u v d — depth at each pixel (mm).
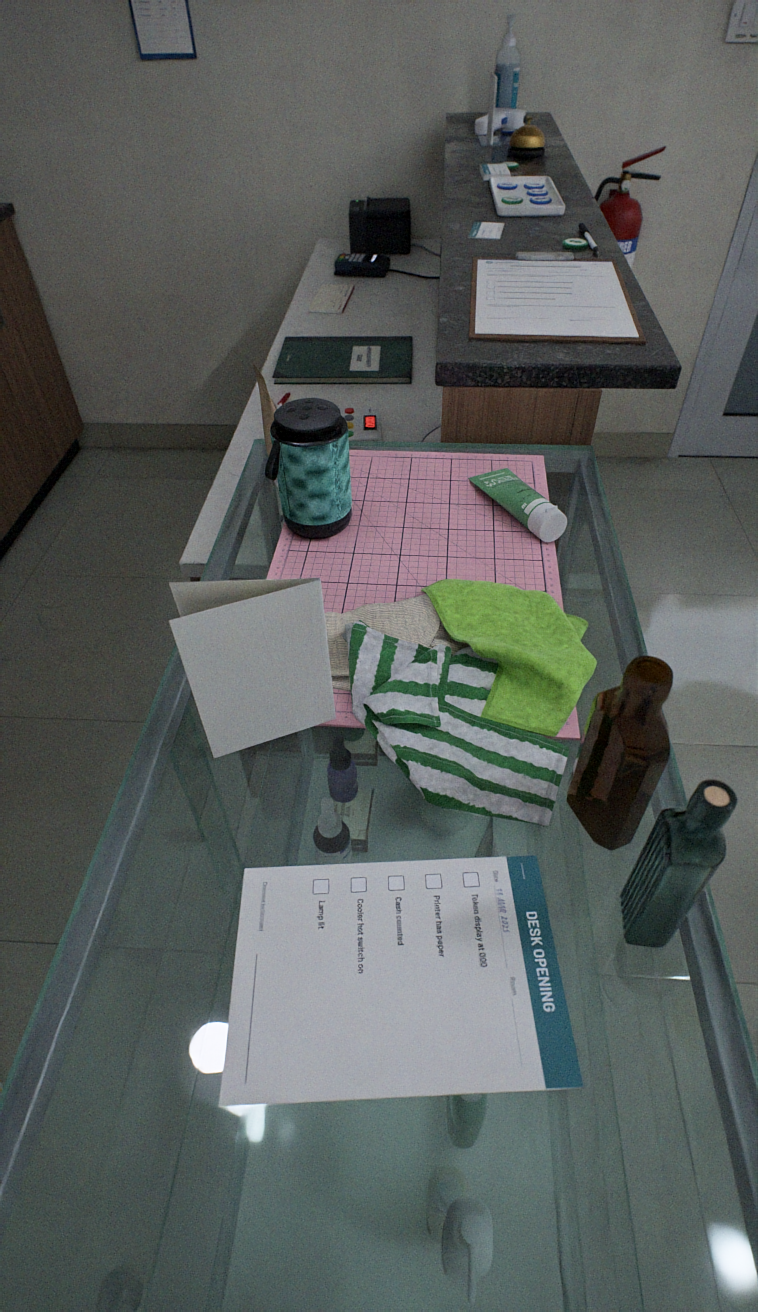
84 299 2488
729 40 1891
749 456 2775
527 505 754
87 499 2627
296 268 2373
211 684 512
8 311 2289
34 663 2040
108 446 2892
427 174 2159
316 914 479
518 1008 435
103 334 2573
